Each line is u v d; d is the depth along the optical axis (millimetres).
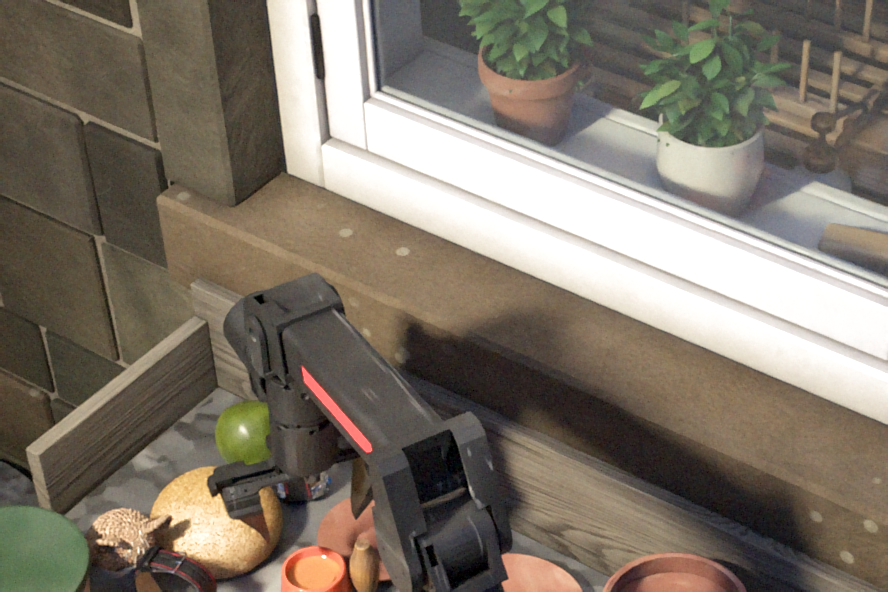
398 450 1478
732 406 1829
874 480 1757
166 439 2109
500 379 1914
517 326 1913
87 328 2345
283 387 1688
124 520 1887
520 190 1941
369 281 1965
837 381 1822
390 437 1497
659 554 1821
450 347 1930
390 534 1498
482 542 1513
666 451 1835
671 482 1855
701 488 1836
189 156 2043
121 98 2062
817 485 1754
